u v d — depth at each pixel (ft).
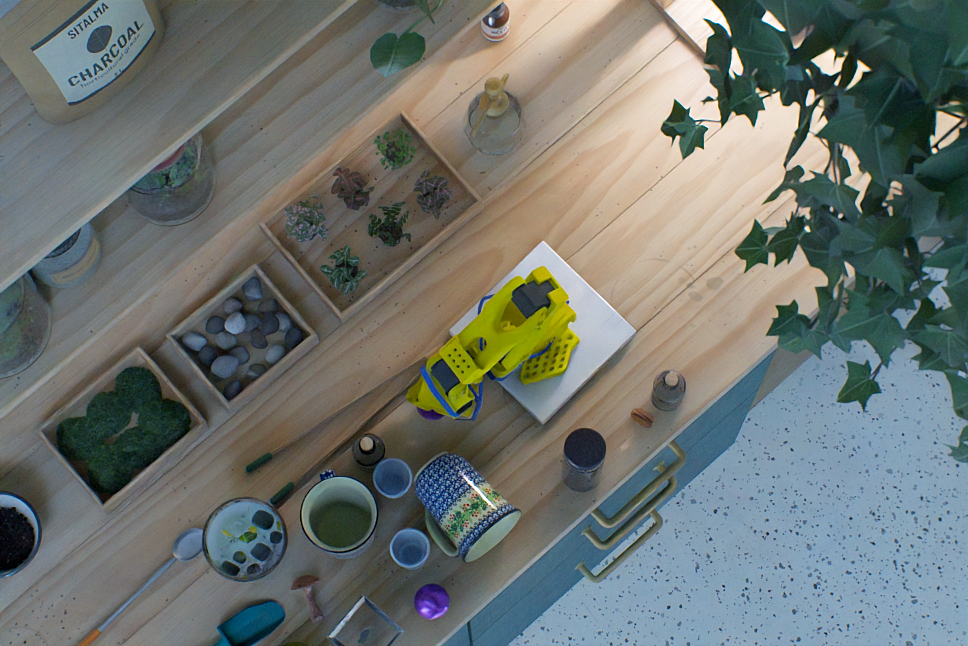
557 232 10.014
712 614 12.647
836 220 3.601
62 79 7.387
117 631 9.613
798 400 12.926
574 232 10.014
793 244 3.876
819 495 12.800
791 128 10.124
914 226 3.383
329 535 9.678
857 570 12.703
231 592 9.650
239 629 9.609
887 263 3.593
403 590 9.651
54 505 9.736
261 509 9.259
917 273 3.829
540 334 9.272
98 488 9.715
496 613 10.699
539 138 10.114
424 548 9.618
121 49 7.486
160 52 7.772
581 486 9.618
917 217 3.348
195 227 8.722
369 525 9.677
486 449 9.791
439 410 9.495
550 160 10.091
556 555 10.612
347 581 9.660
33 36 7.128
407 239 9.990
